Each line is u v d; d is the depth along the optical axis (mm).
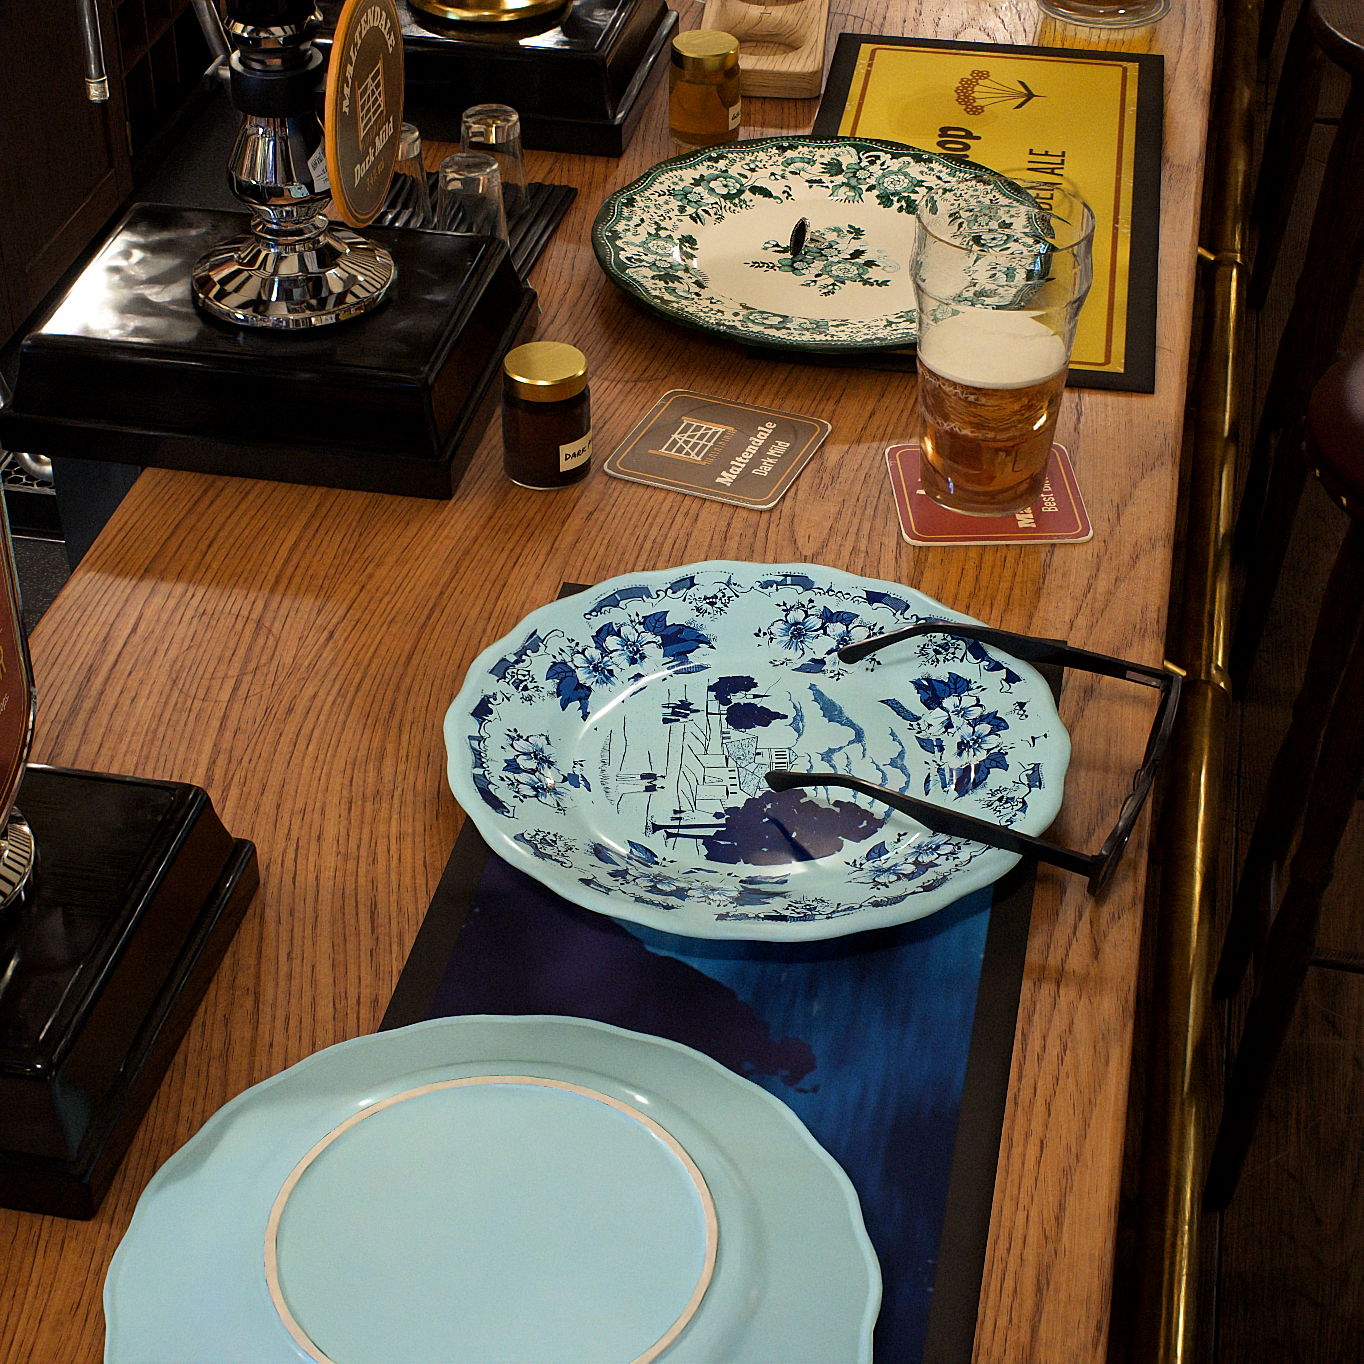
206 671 1220
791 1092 1002
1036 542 1313
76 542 1449
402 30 1675
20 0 3425
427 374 1324
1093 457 1381
